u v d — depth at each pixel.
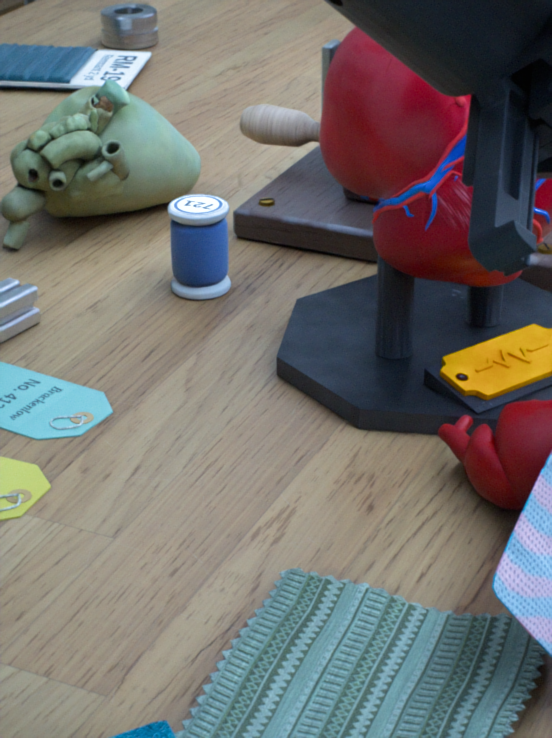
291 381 0.710
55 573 0.581
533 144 0.462
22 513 0.616
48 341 0.751
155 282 0.811
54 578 0.578
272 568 0.583
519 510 0.609
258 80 1.118
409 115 0.647
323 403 0.693
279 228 0.845
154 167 0.865
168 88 1.102
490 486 0.604
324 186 0.882
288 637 0.537
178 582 0.576
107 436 0.671
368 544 0.597
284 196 0.869
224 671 0.519
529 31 0.450
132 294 0.798
